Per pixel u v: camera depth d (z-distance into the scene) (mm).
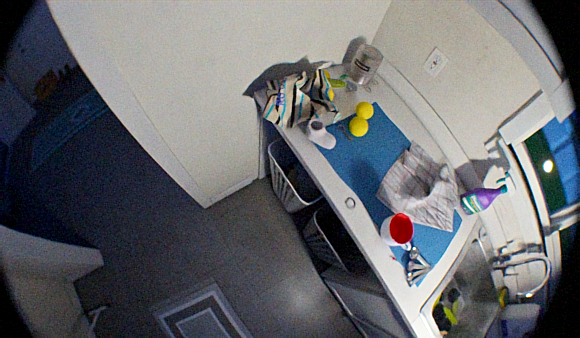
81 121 1518
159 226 1297
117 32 255
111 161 1421
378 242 538
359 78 759
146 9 258
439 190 609
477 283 591
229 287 1210
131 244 1205
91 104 1615
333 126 673
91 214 1216
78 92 1672
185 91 518
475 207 551
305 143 635
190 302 1120
